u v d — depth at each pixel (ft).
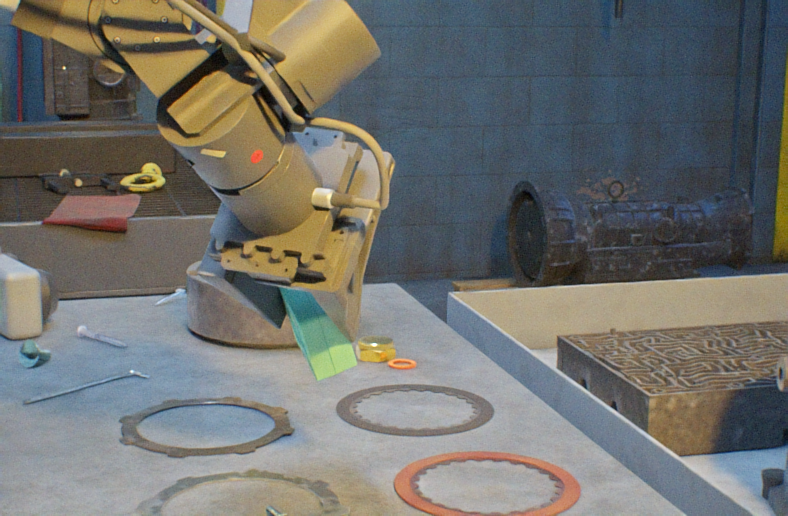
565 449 3.120
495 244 18.275
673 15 18.324
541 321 4.781
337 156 2.599
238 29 2.237
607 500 2.817
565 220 14.698
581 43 18.028
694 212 15.461
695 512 2.994
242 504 2.771
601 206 15.218
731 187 15.907
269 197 2.451
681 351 4.105
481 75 17.722
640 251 15.089
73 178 9.047
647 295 4.880
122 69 2.222
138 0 2.185
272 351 3.907
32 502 2.768
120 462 3.002
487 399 3.485
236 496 2.813
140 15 2.191
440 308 16.495
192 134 2.287
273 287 2.811
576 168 18.383
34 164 9.482
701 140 18.835
